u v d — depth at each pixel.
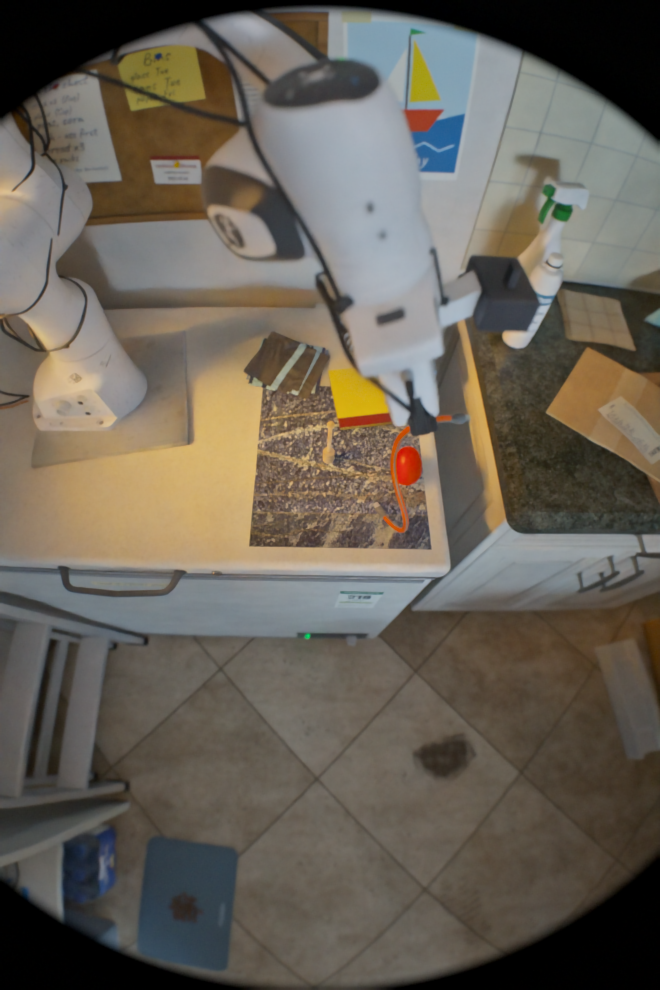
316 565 0.677
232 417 0.798
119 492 0.726
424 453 0.769
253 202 0.275
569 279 0.903
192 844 1.162
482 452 0.848
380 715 1.337
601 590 1.000
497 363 0.789
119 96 0.591
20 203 0.462
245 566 0.676
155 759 1.266
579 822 1.185
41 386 0.715
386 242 0.276
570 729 1.313
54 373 0.695
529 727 1.319
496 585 1.099
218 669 1.393
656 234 0.777
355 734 1.312
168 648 1.418
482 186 0.743
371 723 1.327
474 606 1.335
